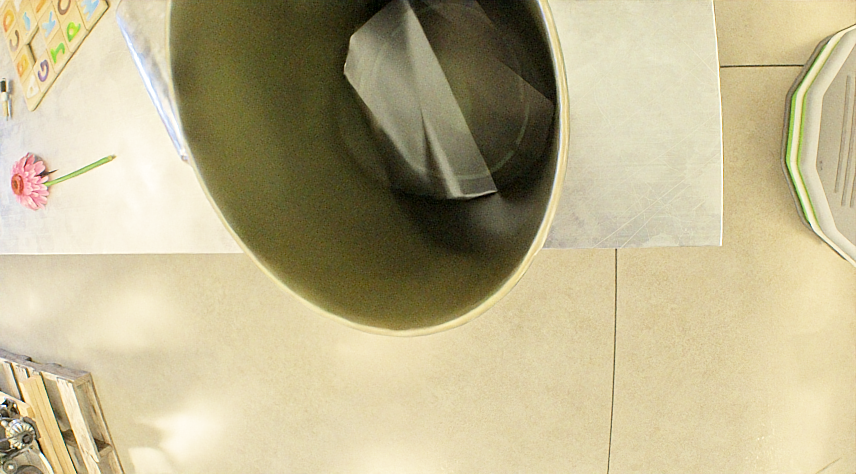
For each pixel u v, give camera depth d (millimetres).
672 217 464
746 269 1244
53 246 791
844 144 881
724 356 1311
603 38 448
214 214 641
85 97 685
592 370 1450
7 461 1907
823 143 899
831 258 1154
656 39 432
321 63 391
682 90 435
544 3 190
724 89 1167
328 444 1845
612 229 486
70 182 737
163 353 2049
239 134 302
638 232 478
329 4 367
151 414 2193
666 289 1330
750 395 1305
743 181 1201
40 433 2255
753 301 1253
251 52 317
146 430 2244
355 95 423
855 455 1219
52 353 2418
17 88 747
